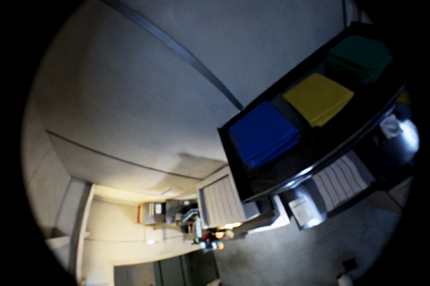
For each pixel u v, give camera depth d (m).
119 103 0.244
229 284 1.141
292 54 0.239
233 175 0.286
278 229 1.234
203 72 0.254
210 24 0.164
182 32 0.166
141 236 1.102
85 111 0.208
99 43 0.112
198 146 0.496
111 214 0.978
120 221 1.019
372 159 0.345
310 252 0.778
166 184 0.772
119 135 0.328
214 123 0.410
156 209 0.985
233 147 0.381
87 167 0.398
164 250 1.182
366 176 0.350
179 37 0.173
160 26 0.142
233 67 0.259
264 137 0.253
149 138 0.385
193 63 0.229
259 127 0.274
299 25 0.165
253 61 0.252
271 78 0.303
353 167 0.438
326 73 0.209
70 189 0.379
